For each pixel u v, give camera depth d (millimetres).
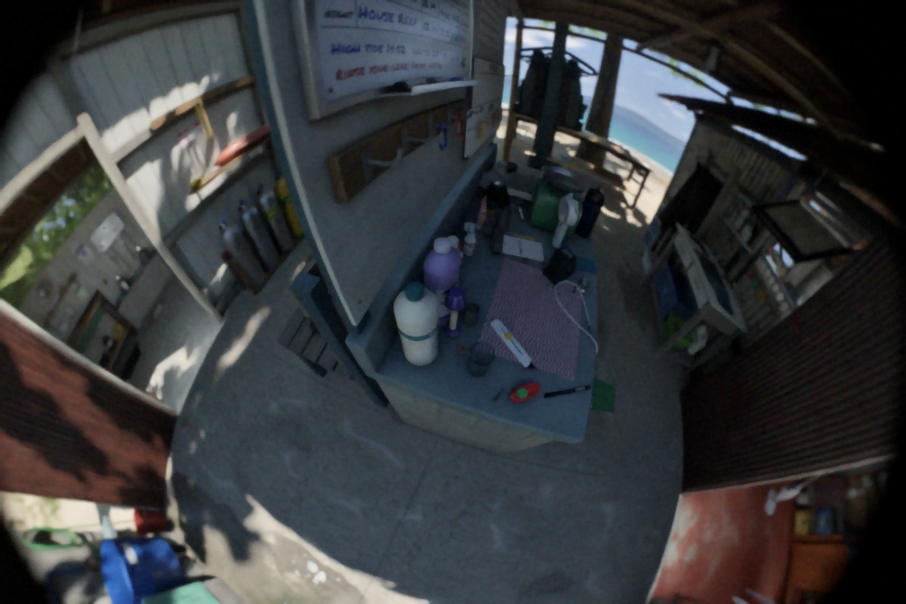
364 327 534
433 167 541
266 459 1164
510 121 1976
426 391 607
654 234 2025
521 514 1058
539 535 969
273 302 1788
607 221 2469
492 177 1027
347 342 518
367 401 1418
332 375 1494
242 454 1150
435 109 381
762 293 582
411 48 212
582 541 896
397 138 322
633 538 812
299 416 1342
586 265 837
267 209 1620
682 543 631
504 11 389
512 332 690
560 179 803
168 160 641
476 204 1010
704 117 834
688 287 1483
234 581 561
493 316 716
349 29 113
